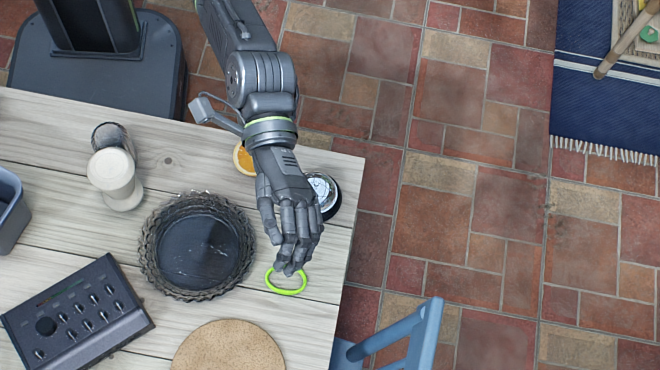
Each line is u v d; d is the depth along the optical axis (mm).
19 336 1162
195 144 1349
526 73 2367
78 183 1302
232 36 864
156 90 1952
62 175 1305
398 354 1997
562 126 2299
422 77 2328
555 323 2069
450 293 2073
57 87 1930
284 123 819
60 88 1930
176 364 1189
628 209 2218
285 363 1217
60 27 1853
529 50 2401
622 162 2276
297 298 1260
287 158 816
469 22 2422
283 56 848
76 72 1951
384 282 2071
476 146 2253
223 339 1211
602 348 2052
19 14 2287
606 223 2196
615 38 2277
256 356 1205
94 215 1283
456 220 2157
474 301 2070
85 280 1210
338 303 1262
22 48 1964
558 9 2467
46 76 1939
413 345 1125
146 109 1929
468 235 2144
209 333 1212
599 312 2090
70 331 1145
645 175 2266
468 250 2127
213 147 1350
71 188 1297
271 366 1201
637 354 2054
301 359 1221
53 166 1310
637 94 2366
